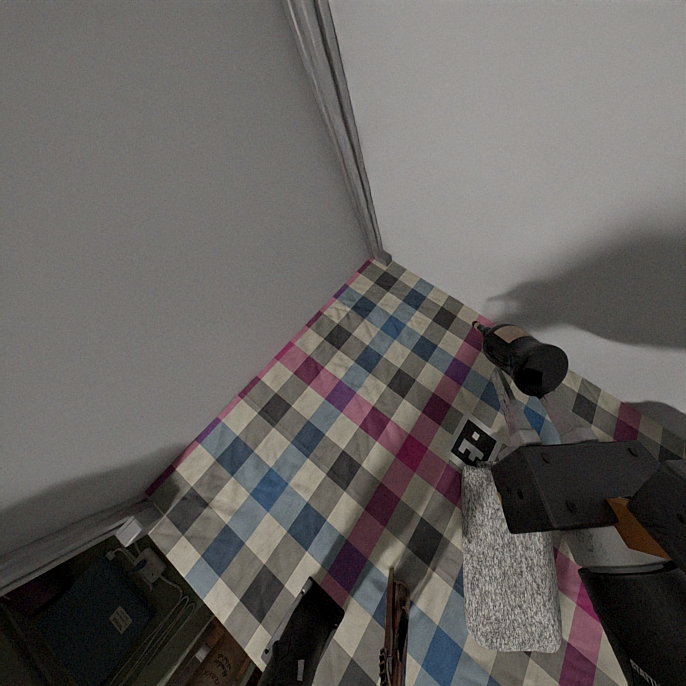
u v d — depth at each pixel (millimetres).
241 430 350
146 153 143
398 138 222
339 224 347
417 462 348
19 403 158
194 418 315
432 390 394
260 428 353
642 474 128
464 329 447
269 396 373
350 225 373
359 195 311
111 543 657
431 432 367
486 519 295
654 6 92
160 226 169
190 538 296
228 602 275
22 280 130
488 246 275
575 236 196
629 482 123
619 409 402
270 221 244
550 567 278
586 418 392
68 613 583
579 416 393
